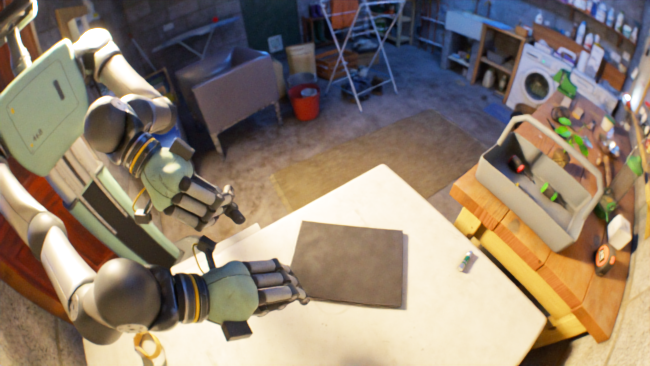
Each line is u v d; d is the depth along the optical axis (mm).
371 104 2494
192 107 1896
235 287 236
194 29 2719
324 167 1877
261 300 250
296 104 2183
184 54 2860
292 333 390
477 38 2447
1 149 156
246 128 2308
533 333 328
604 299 294
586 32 1440
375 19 4065
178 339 361
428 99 2561
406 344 365
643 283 212
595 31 1322
